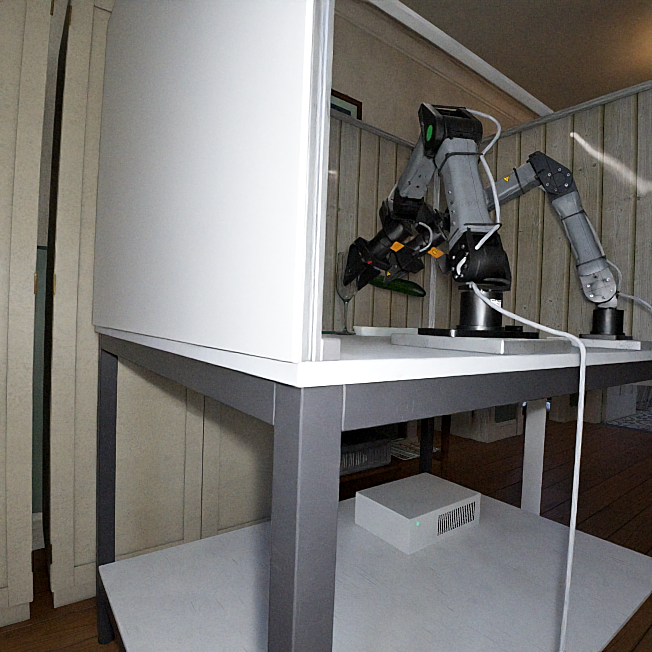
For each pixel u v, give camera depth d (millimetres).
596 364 644
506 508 1581
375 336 1080
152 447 1373
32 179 1125
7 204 1100
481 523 1452
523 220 1612
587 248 932
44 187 1551
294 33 319
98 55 1231
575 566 1188
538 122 1547
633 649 1161
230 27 420
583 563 1204
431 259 1946
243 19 395
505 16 2389
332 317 1616
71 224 1204
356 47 2430
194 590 1028
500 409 3485
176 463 1422
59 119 1274
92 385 1261
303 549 334
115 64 976
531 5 2288
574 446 3319
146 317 654
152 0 702
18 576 1132
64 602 1261
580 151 1445
